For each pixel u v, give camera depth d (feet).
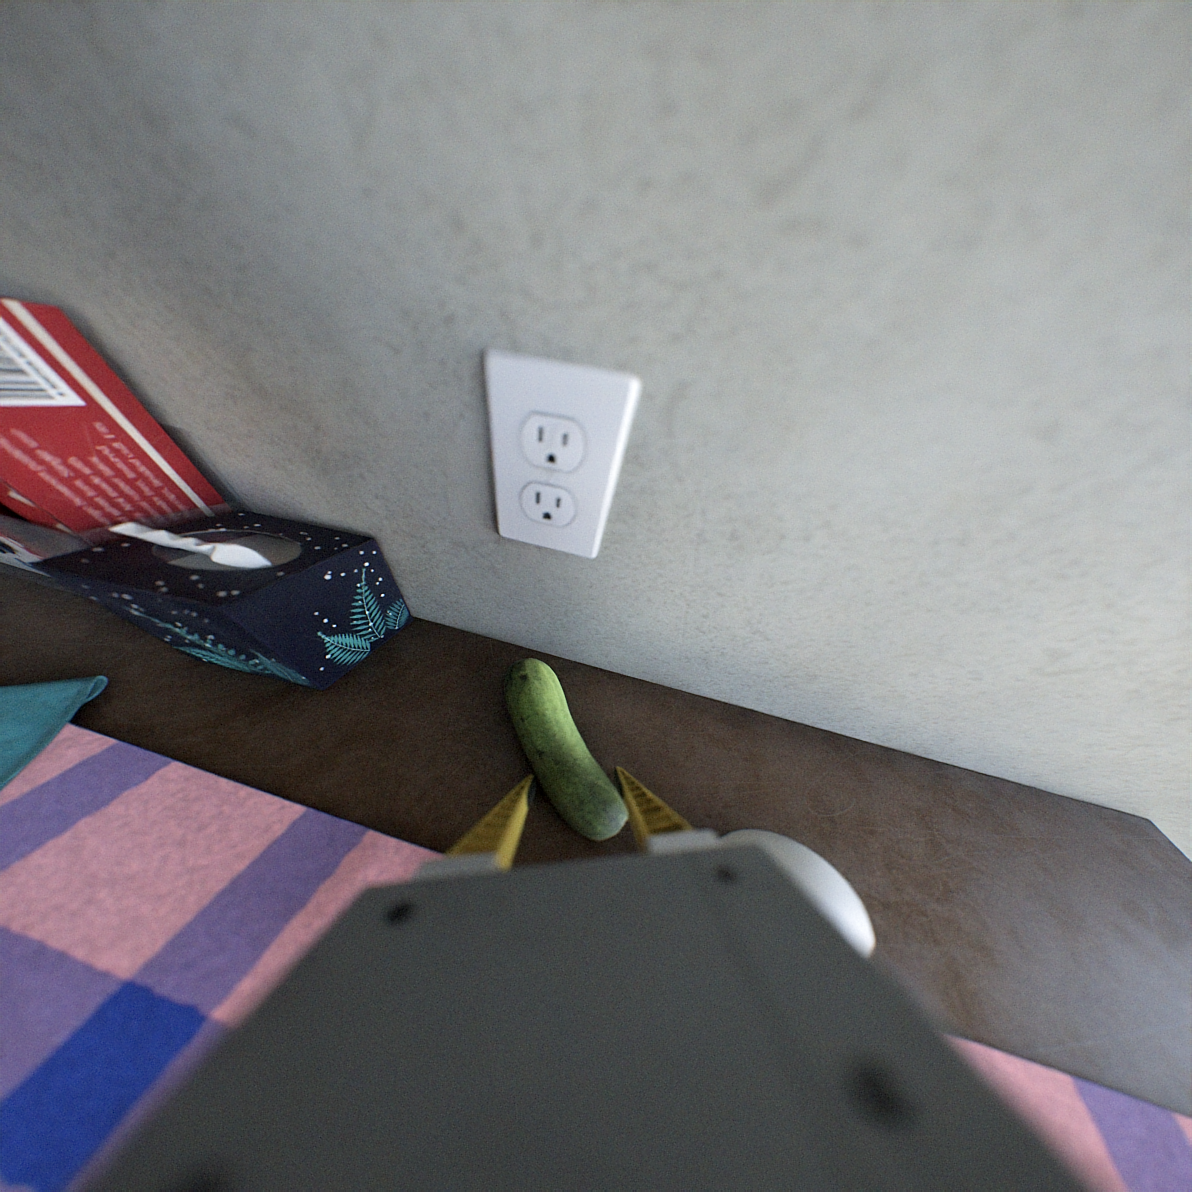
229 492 0.854
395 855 0.582
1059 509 0.418
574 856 0.631
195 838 0.563
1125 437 0.354
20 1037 0.394
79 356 0.571
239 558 0.636
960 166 0.262
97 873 0.512
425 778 0.704
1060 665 0.595
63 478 0.609
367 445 0.624
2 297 0.524
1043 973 0.593
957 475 0.418
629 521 0.601
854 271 0.316
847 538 0.518
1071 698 0.647
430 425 0.557
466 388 0.495
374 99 0.312
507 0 0.259
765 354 0.378
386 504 0.734
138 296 0.519
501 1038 0.181
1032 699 0.676
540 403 0.469
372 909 0.287
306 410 0.599
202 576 0.602
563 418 0.477
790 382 0.391
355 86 0.309
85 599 0.963
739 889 0.285
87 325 0.583
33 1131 0.352
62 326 0.546
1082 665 0.583
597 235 0.342
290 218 0.396
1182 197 0.249
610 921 0.258
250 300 0.480
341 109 0.322
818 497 0.483
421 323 0.445
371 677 0.891
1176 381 0.316
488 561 0.793
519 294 0.395
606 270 0.360
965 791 0.879
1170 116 0.229
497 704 0.881
